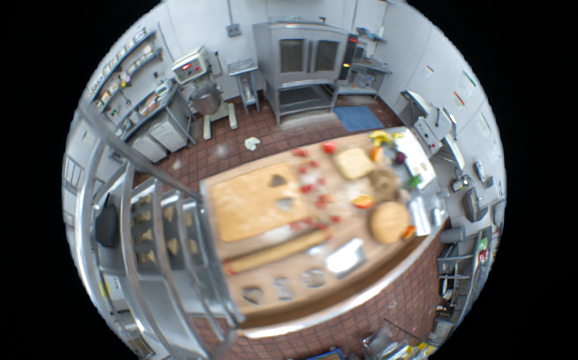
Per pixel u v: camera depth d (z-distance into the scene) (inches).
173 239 15.66
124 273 4.88
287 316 13.50
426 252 45.20
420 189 22.17
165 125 47.39
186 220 21.68
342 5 20.55
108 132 4.15
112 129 34.00
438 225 17.71
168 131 51.49
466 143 22.58
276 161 23.76
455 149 28.60
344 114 76.64
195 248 19.95
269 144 69.05
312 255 18.43
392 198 20.95
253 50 50.57
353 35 25.92
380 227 16.57
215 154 68.12
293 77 45.08
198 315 18.31
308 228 19.83
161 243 10.77
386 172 21.41
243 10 23.42
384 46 43.15
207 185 22.51
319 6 24.51
